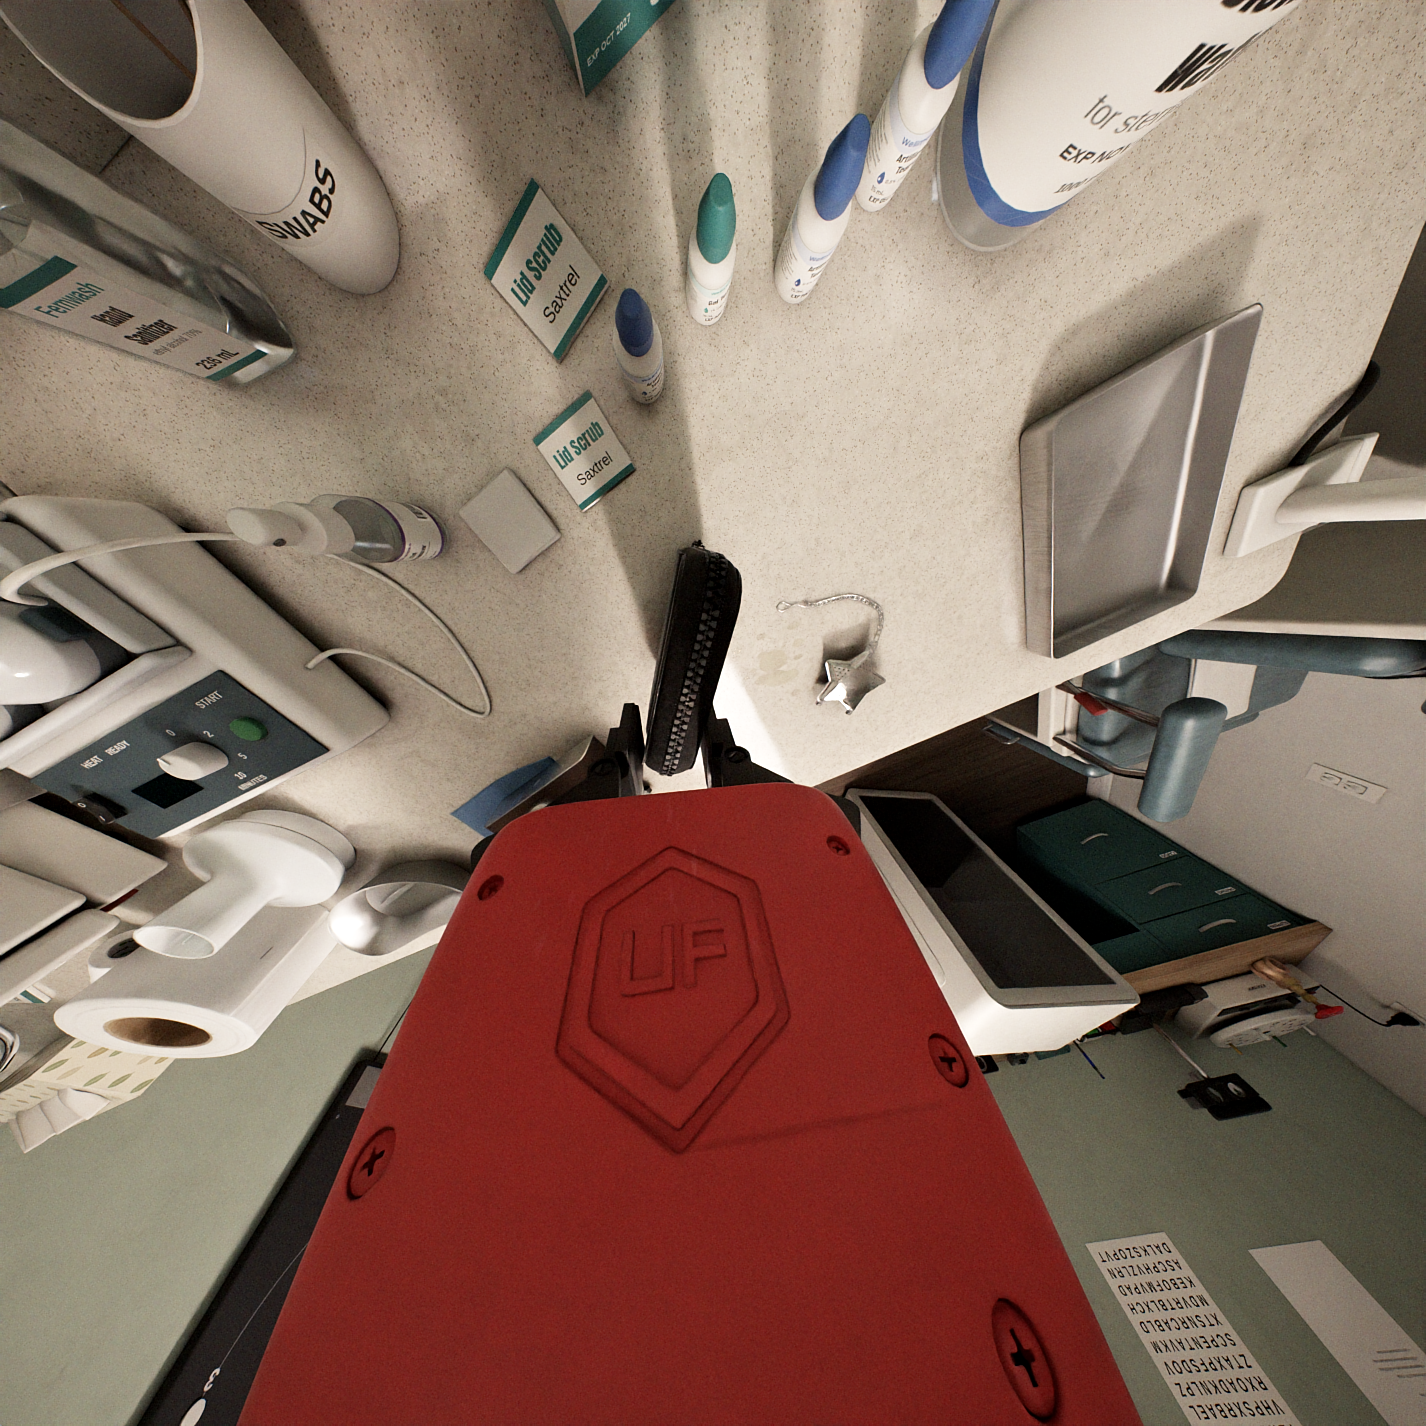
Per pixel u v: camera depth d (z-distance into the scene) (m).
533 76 0.146
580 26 0.130
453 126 0.151
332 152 0.131
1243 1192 1.161
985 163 0.149
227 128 0.107
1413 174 0.181
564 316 0.181
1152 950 1.274
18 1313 0.643
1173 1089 1.359
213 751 0.222
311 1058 1.078
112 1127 0.783
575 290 0.176
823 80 0.152
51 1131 0.465
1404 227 0.191
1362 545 0.578
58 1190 0.712
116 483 0.201
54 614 0.166
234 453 0.199
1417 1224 1.021
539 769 0.331
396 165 0.155
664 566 0.249
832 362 0.200
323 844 0.332
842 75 0.152
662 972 0.055
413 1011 0.054
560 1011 0.051
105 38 0.110
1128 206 0.179
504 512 0.218
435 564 0.236
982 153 0.148
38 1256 0.674
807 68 0.151
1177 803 0.730
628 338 0.146
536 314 0.180
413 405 0.195
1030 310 0.196
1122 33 0.108
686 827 0.080
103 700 0.192
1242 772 1.148
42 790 0.292
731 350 0.194
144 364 0.179
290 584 0.235
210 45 0.098
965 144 0.151
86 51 0.106
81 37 0.106
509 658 0.274
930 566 0.264
